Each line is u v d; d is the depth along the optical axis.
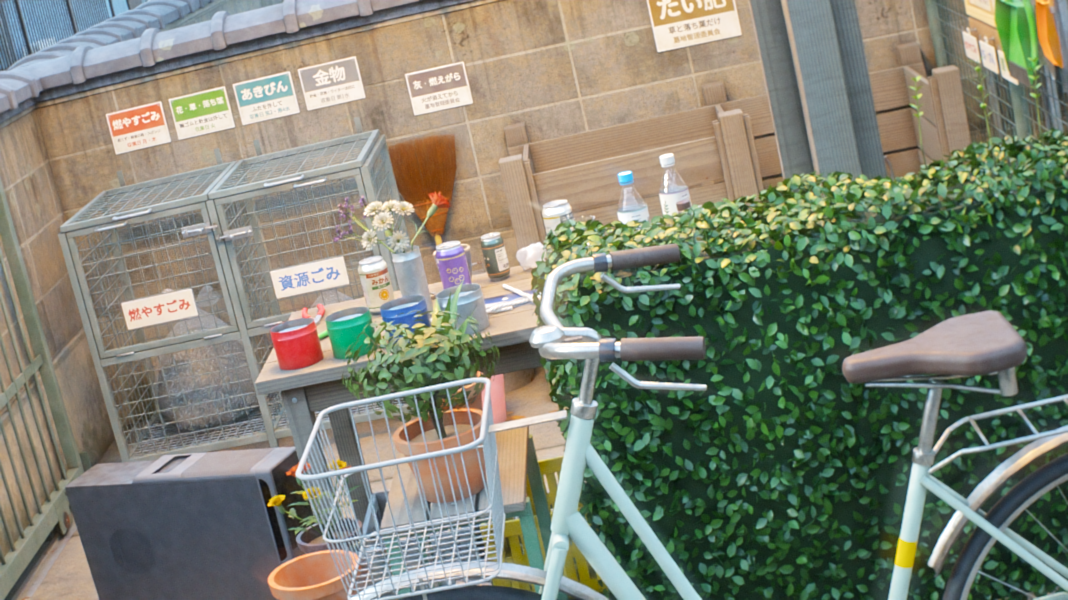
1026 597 3.278
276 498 3.660
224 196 5.882
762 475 3.216
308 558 3.484
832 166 3.596
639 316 3.209
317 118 6.306
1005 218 3.057
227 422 6.031
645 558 3.313
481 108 6.242
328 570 3.483
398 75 6.239
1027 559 2.675
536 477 3.623
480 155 6.285
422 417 3.203
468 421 3.383
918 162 6.019
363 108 6.281
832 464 3.205
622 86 6.173
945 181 3.167
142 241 6.485
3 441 5.411
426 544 2.879
